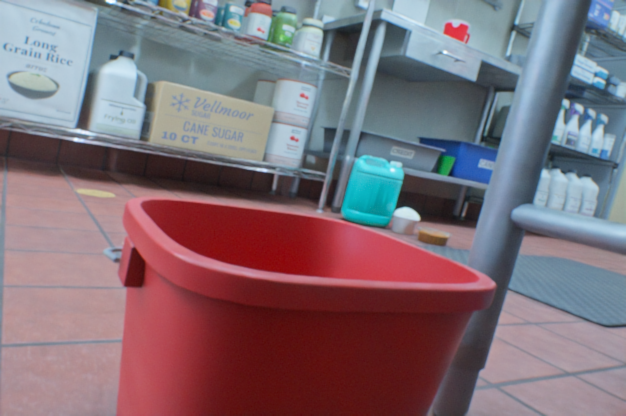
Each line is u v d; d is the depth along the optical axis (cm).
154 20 166.8
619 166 299.2
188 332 21.9
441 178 222.4
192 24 161.8
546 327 83.9
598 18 258.9
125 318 31.4
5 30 129.3
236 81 209.3
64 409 35.3
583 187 293.2
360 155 203.9
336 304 21.4
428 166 224.2
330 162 188.4
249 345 21.4
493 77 258.4
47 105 138.0
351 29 218.9
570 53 40.6
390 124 257.1
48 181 136.4
